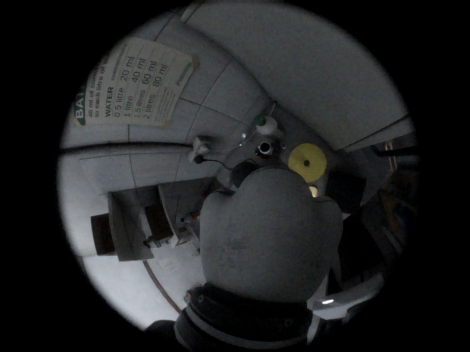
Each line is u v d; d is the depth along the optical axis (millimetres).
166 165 344
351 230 433
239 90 266
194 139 341
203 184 671
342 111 91
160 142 255
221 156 540
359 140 101
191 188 612
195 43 81
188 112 241
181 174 448
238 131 451
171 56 83
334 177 242
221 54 133
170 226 337
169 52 72
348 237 414
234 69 189
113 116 90
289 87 164
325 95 96
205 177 614
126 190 262
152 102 148
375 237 379
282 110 363
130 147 174
